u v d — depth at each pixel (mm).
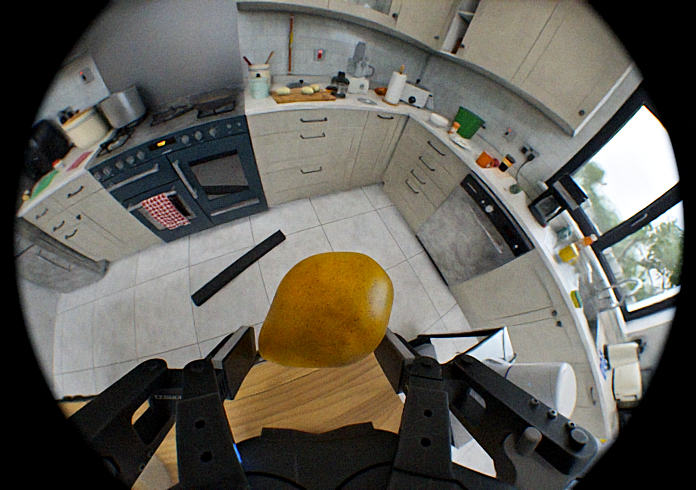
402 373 62
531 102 634
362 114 1001
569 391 148
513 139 894
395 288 1299
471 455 601
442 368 57
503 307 868
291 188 1321
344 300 65
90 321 485
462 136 1096
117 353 506
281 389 208
